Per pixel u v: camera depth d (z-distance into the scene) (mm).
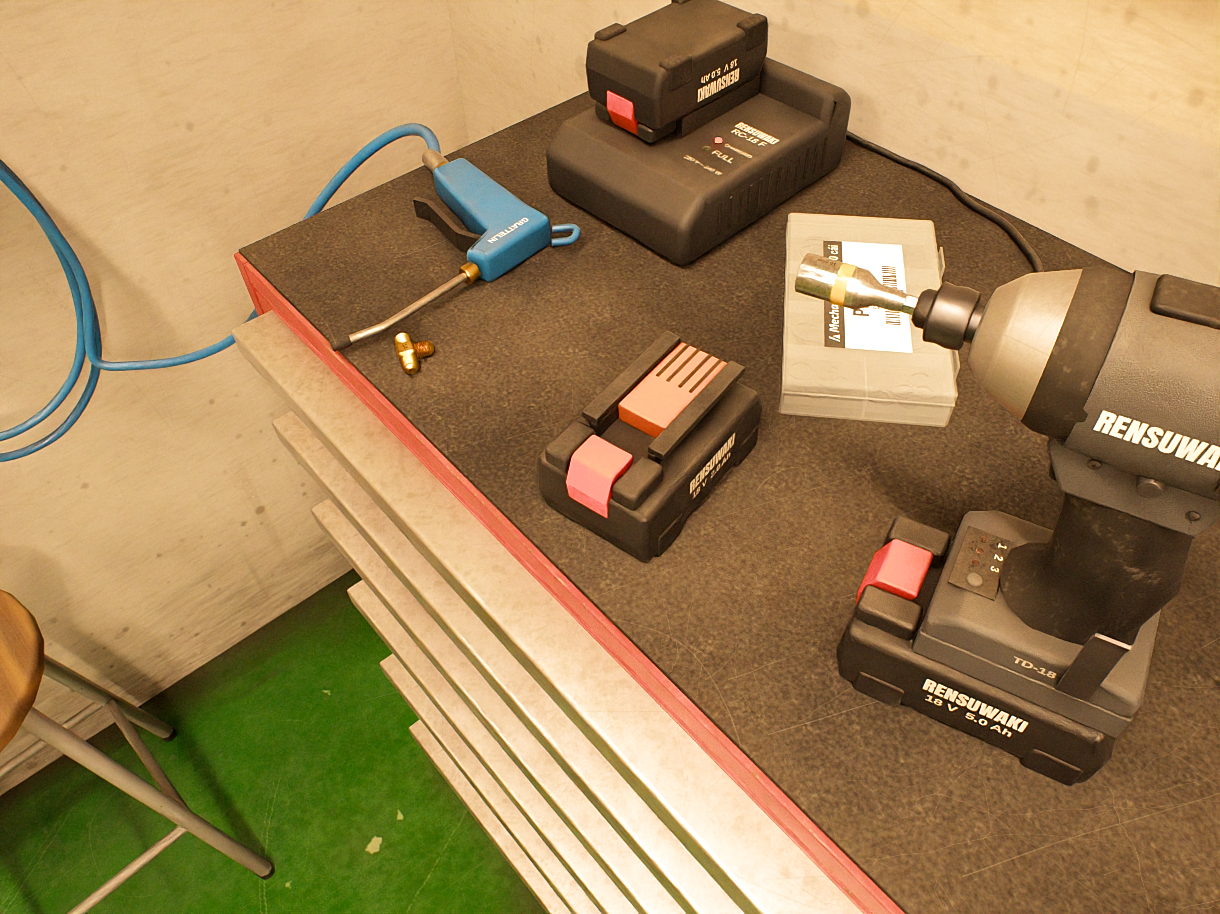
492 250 658
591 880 765
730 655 471
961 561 406
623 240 702
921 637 406
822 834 415
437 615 647
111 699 1313
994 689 406
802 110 706
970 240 690
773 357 613
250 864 1301
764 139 681
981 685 407
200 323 1208
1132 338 281
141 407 1219
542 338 632
